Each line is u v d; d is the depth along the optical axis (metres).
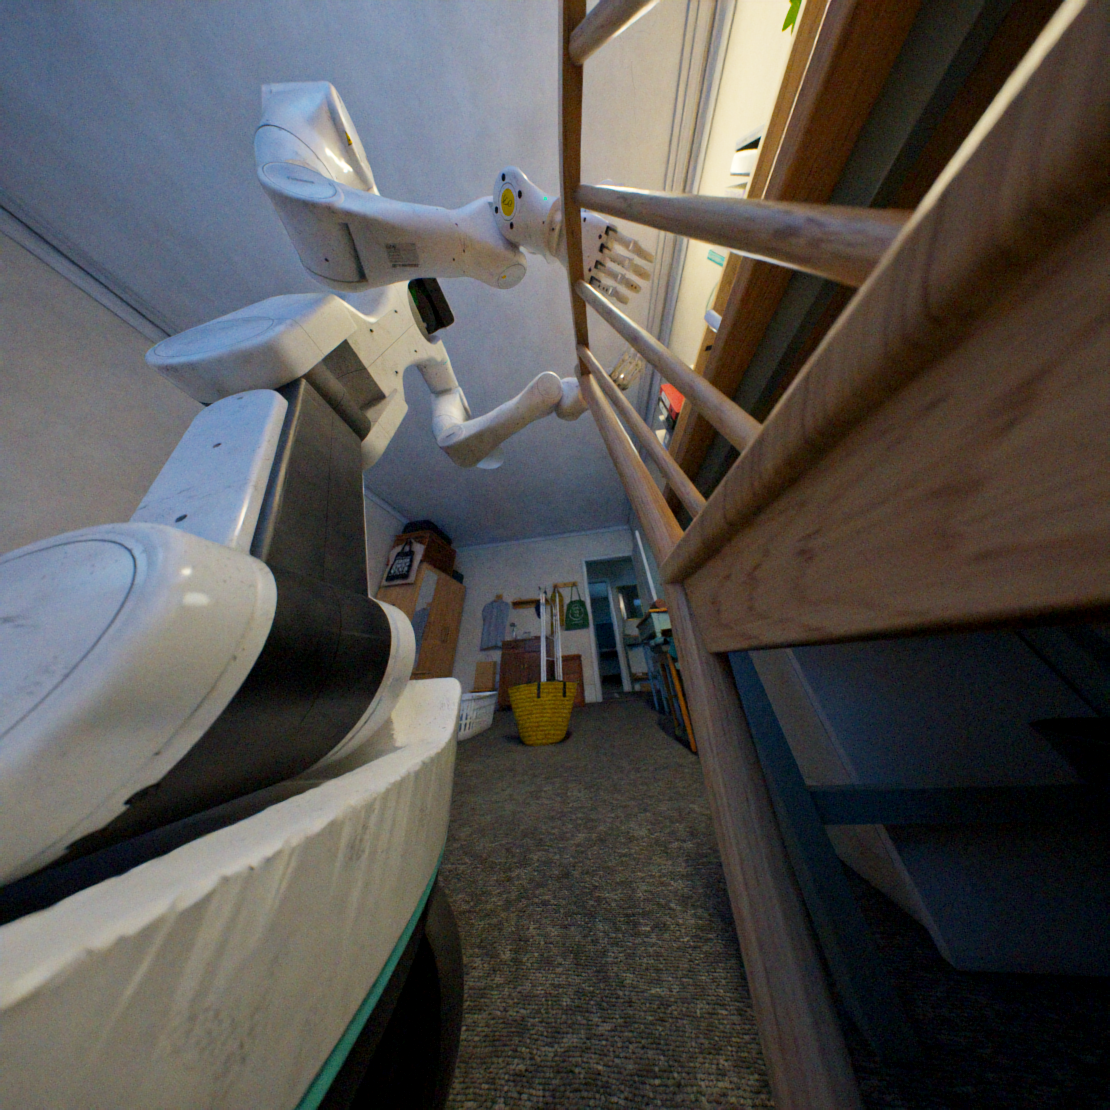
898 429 0.060
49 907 0.103
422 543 3.316
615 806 0.725
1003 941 0.310
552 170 1.232
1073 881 0.324
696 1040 0.266
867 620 0.070
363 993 0.118
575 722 1.939
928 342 0.051
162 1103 0.065
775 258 0.087
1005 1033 0.255
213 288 1.507
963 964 0.306
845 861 0.471
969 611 0.052
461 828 0.677
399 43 0.965
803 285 0.227
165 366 0.259
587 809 0.721
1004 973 0.300
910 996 0.287
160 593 0.107
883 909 0.384
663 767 0.971
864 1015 0.256
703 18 0.955
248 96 1.031
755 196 0.725
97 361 1.430
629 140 1.176
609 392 0.272
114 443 1.449
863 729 0.429
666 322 1.785
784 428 0.079
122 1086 0.061
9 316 1.216
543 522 4.110
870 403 0.062
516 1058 0.263
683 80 1.057
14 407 1.200
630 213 0.160
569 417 0.695
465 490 3.280
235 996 0.079
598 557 4.084
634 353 0.513
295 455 0.245
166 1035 0.067
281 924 0.092
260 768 0.145
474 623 3.825
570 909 0.423
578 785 0.875
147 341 1.613
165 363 0.258
